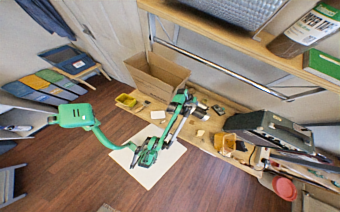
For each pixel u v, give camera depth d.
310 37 0.209
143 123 1.477
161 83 0.434
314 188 1.263
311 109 0.530
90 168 1.130
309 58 0.269
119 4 0.502
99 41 0.898
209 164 1.369
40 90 1.070
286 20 0.300
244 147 0.535
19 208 0.911
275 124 0.432
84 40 1.012
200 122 0.702
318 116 0.549
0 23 0.789
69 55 1.276
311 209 1.133
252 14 0.215
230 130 0.633
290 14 0.287
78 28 0.840
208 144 0.637
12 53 0.928
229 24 0.314
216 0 0.221
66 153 1.156
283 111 0.634
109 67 1.391
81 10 0.659
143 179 0.544
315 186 1.190
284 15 0.293
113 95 1.607
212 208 1.151
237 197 1.245
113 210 1.007
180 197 1.148
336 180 0.694
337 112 0.480
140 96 0.717
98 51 1.071
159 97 0.640
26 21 0.873
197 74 0.693
